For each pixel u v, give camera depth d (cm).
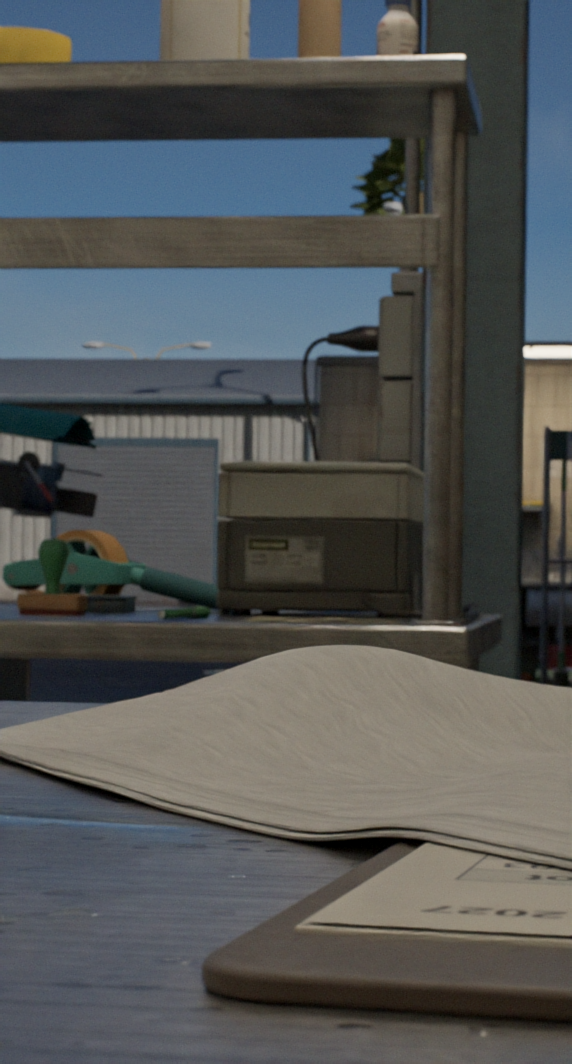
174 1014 27.0
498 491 314.7
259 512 249.4
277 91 220.2
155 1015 27.0
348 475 248.1
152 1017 26.8
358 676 60.8
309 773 55.9
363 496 247.9
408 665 62.0
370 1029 26.3
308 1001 27.5
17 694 285.4
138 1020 26.6
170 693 65.1
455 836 39.9
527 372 1516.0
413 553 253.6
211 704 61.3
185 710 62.6
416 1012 27.3
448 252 217.6
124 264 220.7
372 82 216.8
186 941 32.3
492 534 314.7
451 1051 25.2
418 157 323.3
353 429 1531.7
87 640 219.4
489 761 56.6
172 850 42.6
